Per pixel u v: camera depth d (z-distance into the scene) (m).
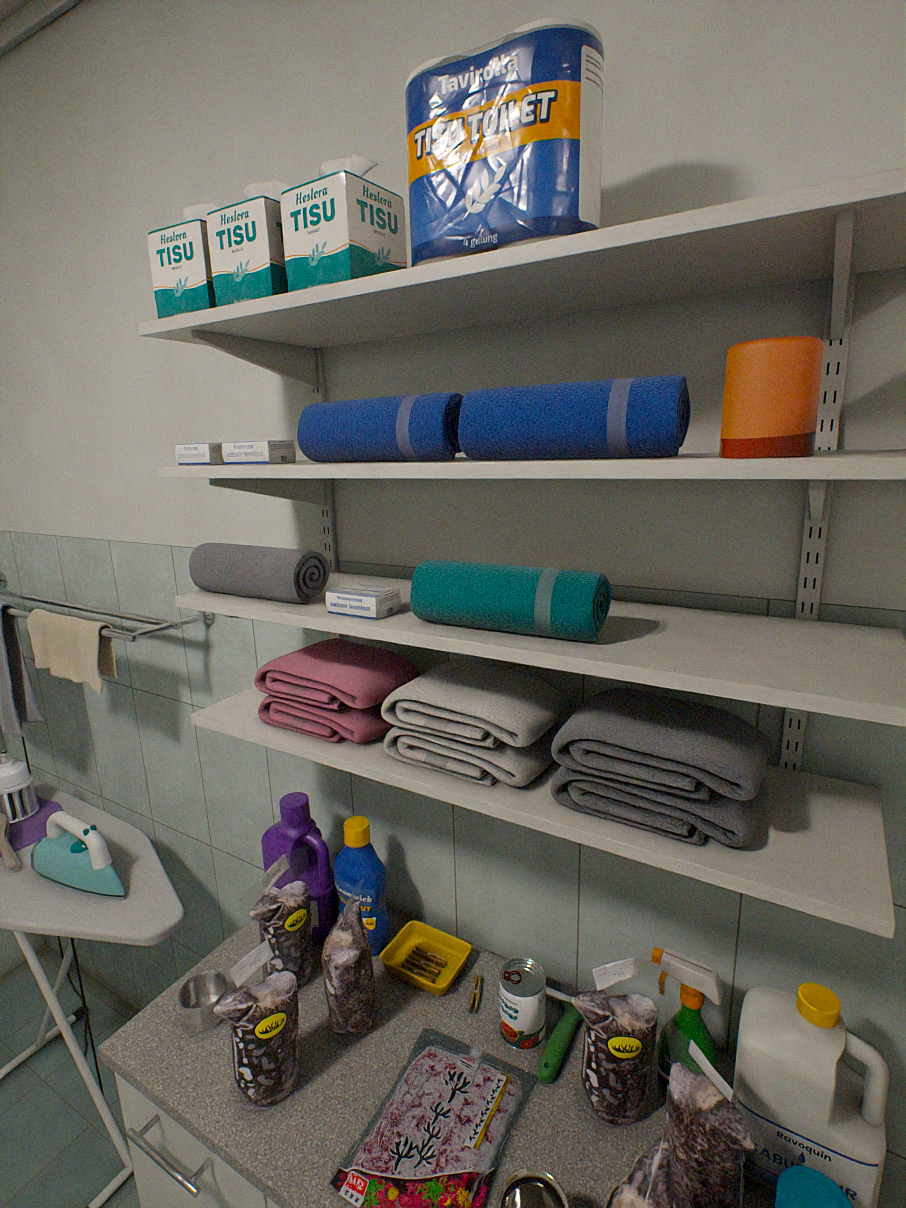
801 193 0.495
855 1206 0.760
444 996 1.118
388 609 0.869
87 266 1.397
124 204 1.294
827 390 0.735
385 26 0.927
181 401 1.334
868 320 0.711
